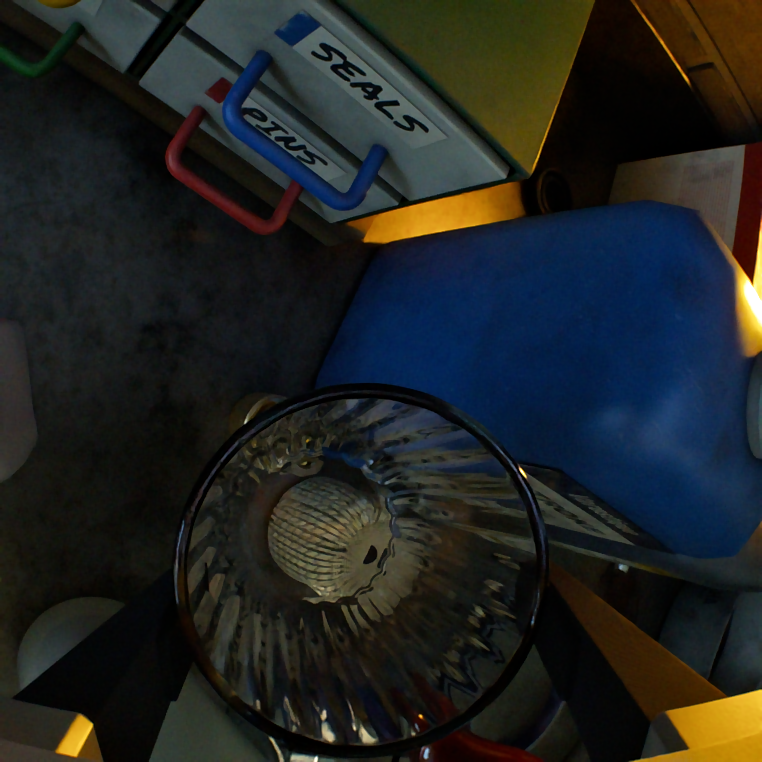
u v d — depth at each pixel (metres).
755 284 0.407
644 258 0.236
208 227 0.339
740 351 0.229
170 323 0.330
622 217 0.252
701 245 0.231
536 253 0.282
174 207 0.326
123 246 0.312
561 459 0.238
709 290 0.225
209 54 0.226
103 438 0.311
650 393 0.215
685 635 0.632
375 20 0.186
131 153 0.309
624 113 0.540
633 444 0.215
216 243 0.343
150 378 0.325
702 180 0.476
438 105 0.211
